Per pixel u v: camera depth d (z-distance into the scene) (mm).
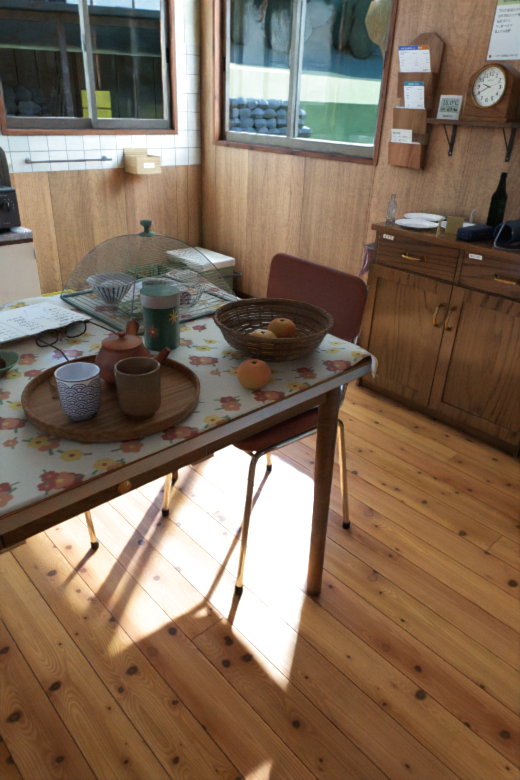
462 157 2315
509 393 2054
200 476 1940
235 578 1532
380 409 2420
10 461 794
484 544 1692
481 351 2088
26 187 2888
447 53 2237
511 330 1979
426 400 2327
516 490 1940
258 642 1354
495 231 2005
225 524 1725
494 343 2040
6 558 1564
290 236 3166
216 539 1665
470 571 1590
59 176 2981
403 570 1584
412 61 2281
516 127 2035
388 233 2244
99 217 3221
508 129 2153
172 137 3350
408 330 2300
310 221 3024
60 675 1257
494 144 2207
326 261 3023
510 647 1370
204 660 1305
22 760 1094
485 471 2035
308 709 1209
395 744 1150
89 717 1175
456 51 2210
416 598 1495
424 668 1309
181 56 3200
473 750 1146
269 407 978
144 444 845
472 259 2017
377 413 2389
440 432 2268
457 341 2149
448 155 2353
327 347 1194
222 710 1200
